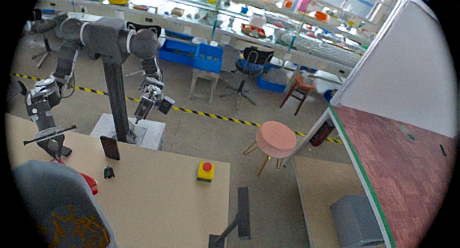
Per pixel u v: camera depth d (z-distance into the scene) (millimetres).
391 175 1064
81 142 847
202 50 2407
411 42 1121
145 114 741
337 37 3649
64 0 2031
